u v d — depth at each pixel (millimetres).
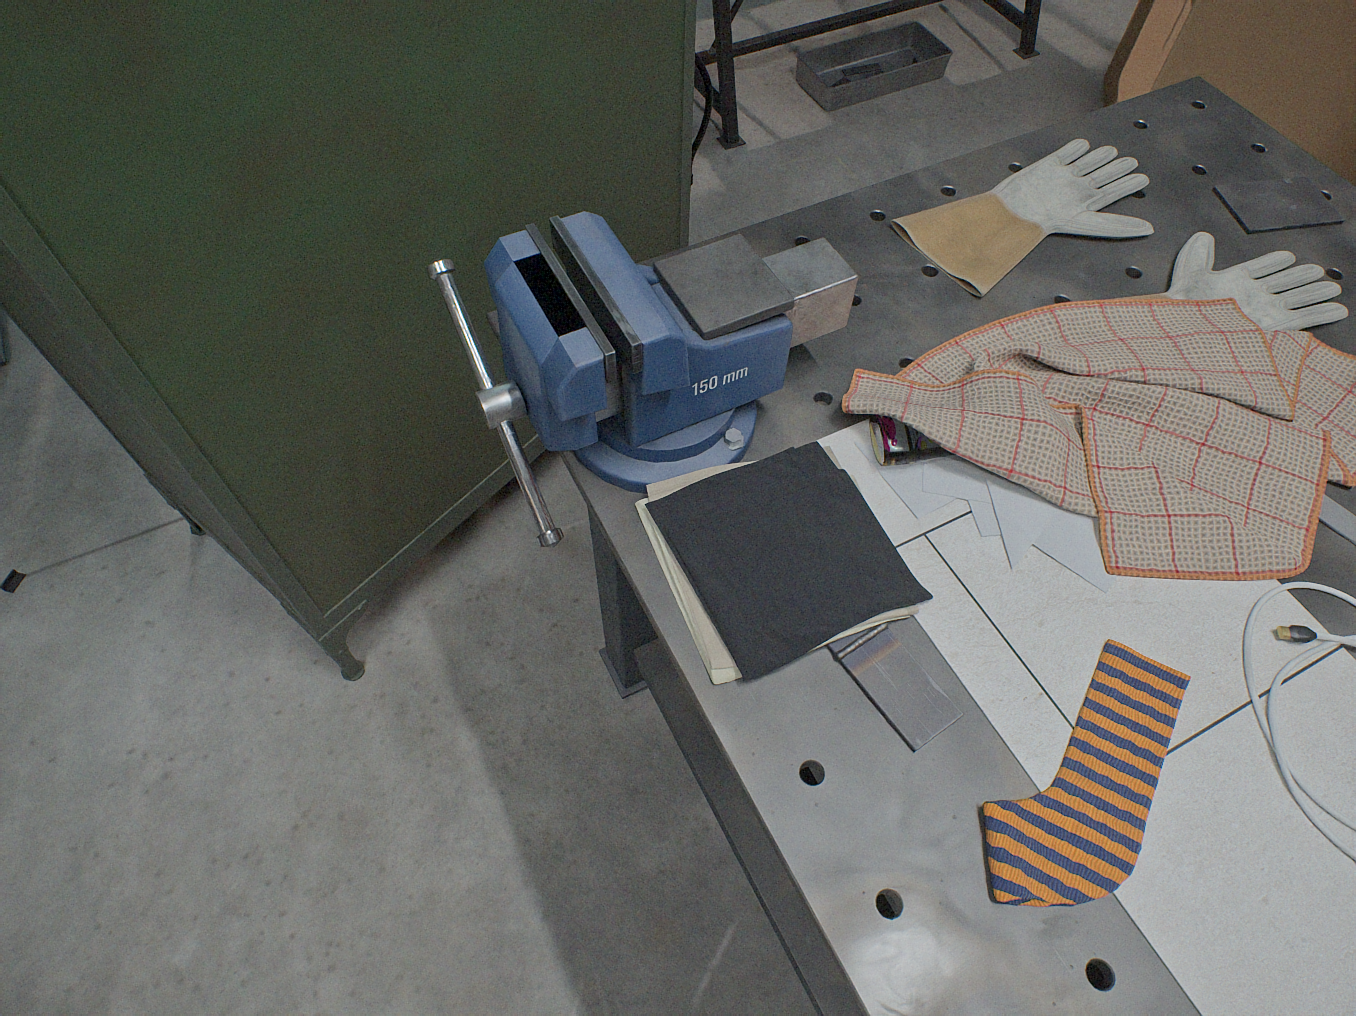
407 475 1355
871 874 605
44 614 1613
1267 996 568
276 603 1637
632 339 609
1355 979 575
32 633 1592
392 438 1277
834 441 806
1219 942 585
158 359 908
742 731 658
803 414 826
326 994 1293
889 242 962
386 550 1423
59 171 737
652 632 1374
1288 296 901
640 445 752
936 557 742
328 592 1363
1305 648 704
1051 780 641
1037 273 941
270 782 1458
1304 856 616
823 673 685
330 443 1180
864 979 570
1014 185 996
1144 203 1010
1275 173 1047
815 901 595
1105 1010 564
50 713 1512
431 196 1077
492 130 1096
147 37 733
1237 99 2113
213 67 789
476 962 1321
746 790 635
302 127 890
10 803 1429
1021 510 765
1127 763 646
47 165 728
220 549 1697
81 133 734
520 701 1545
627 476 762
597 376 614
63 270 780
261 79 829
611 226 1414
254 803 1439
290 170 906
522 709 1537
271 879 1377
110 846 1397
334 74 885
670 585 722
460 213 1132
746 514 748
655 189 1454
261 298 965
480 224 1173
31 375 1922
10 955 1310
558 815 1441
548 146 1193
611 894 1377
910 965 575
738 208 2288
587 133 1241
